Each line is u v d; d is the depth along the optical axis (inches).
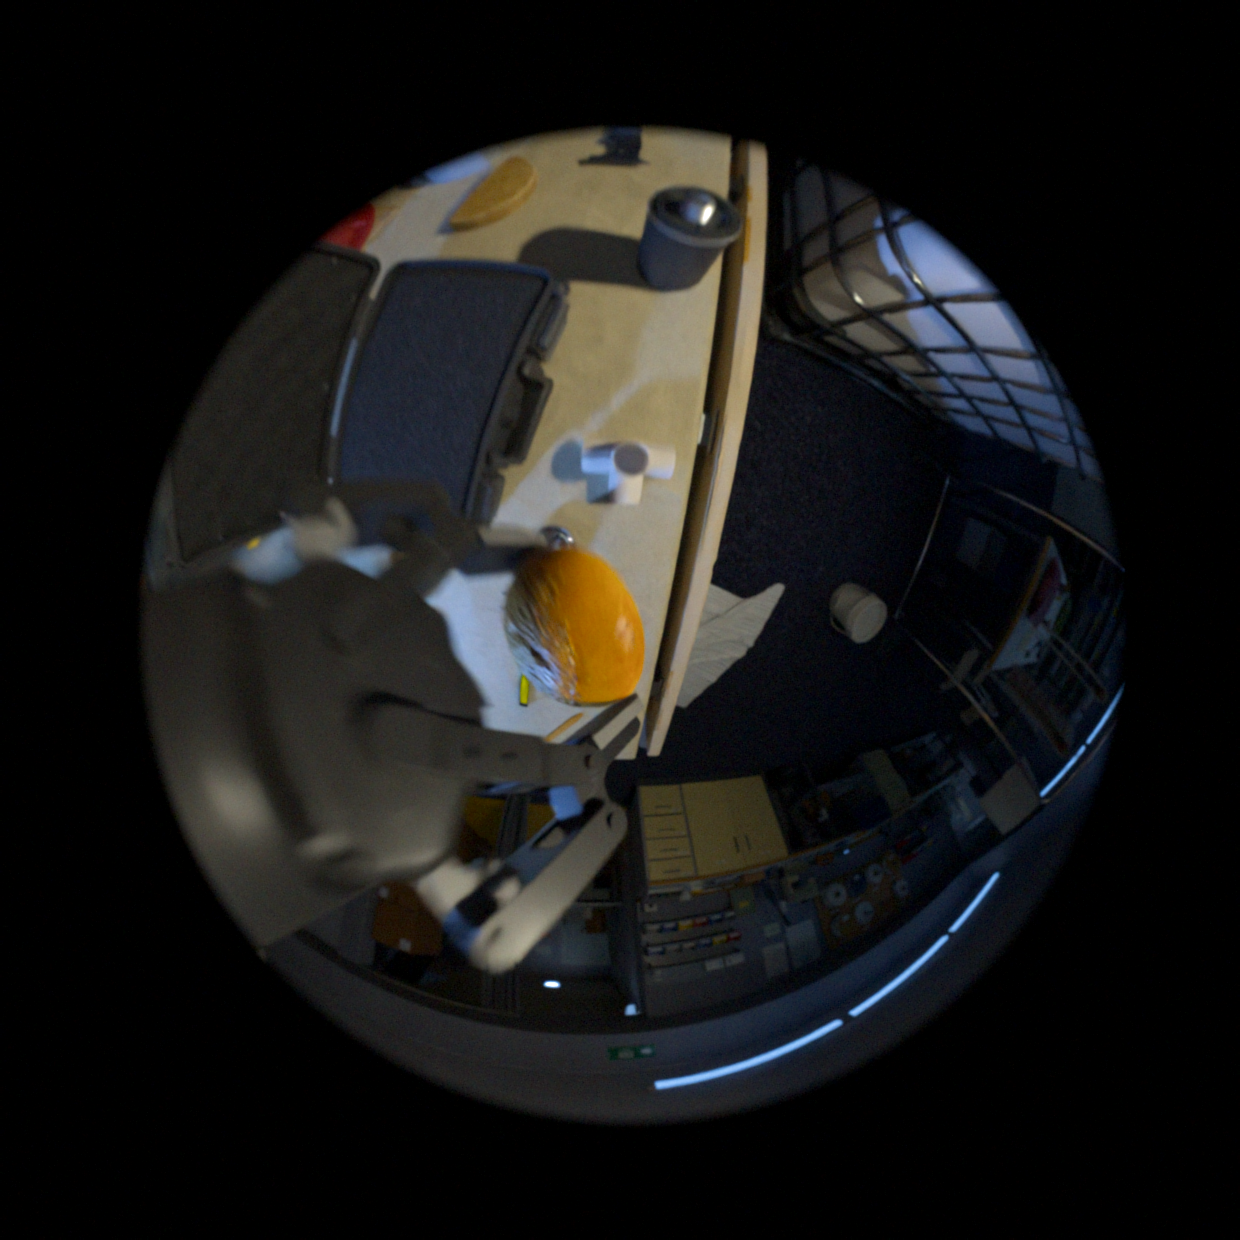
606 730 3.89
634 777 89.45
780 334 25.98
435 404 7.81
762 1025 25.77
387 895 52.93
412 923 48.91
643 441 11.90
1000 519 28.78
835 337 21.81
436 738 1.97
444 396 7.72
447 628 2.90
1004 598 63.55
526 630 4.21
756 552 49.99
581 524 13.88
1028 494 36.80
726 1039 23.84
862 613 48.89
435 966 83.52
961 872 45.30
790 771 101.68
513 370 7.57
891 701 85.03
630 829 94.24
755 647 62.37
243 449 3.19
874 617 49.79
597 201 4.22
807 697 74.87
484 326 6.43
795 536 48.51
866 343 19.51
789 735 85.10
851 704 80.77
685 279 6.46
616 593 3.98
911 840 75.54
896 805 75.04
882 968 29.20
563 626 3.88
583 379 10.09
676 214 3.28
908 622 63.33
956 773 81.23
